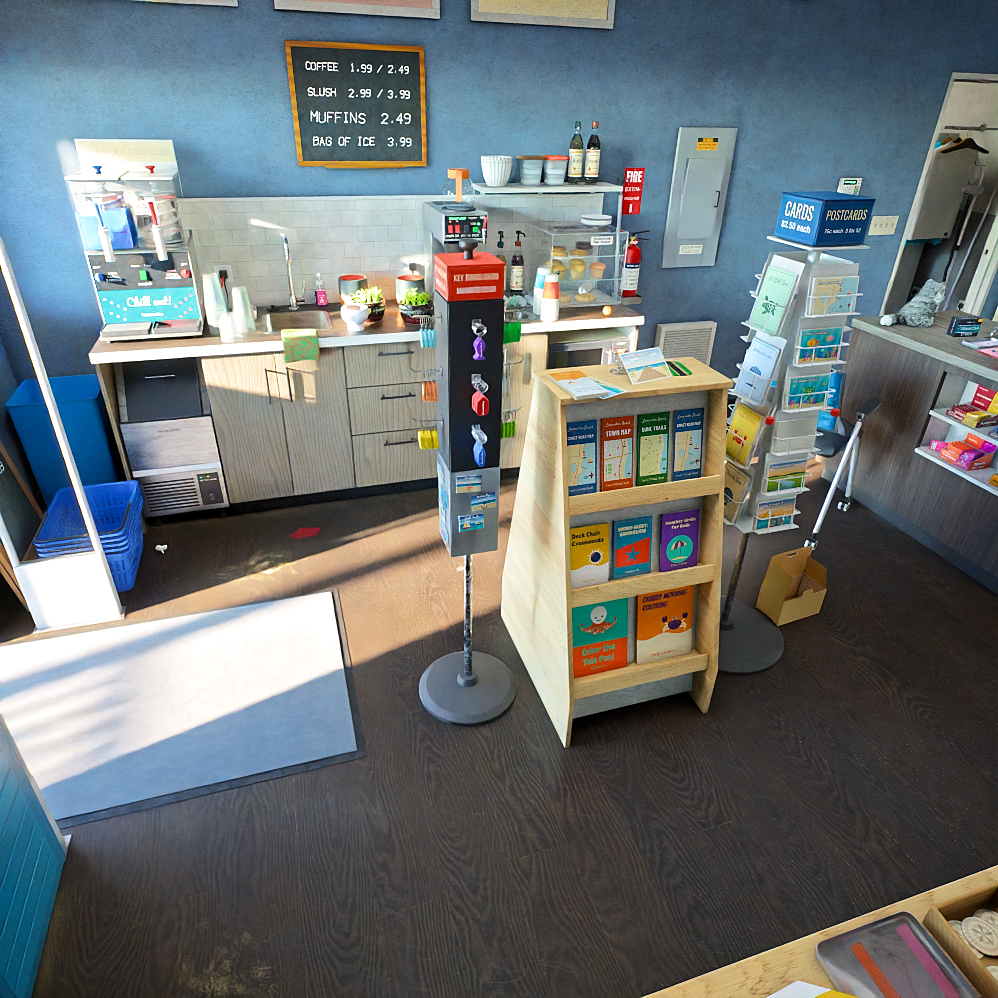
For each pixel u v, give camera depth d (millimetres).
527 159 3360
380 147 3294
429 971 1658
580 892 1832
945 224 5606
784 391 2096
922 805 2086
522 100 3400
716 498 2133
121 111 2941
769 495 2237
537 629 2354
